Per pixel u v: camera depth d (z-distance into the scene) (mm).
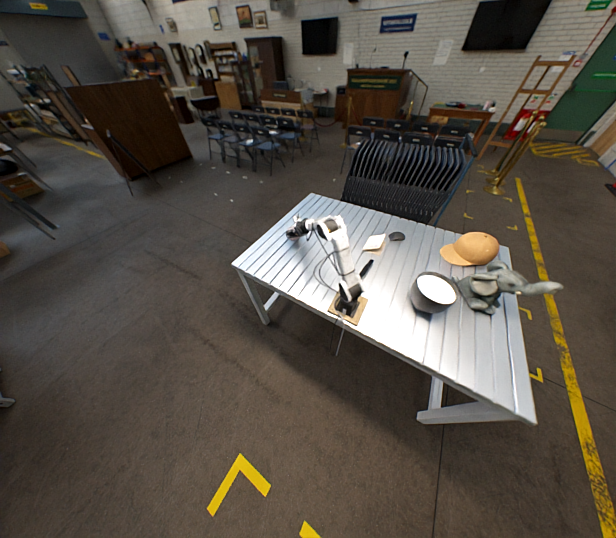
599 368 1445
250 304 1880
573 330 1641
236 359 1544
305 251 1153
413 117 5872
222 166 4210
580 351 1528
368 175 1836
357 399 1350
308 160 4333
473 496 1048
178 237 2597
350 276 758
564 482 1074
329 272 1040
